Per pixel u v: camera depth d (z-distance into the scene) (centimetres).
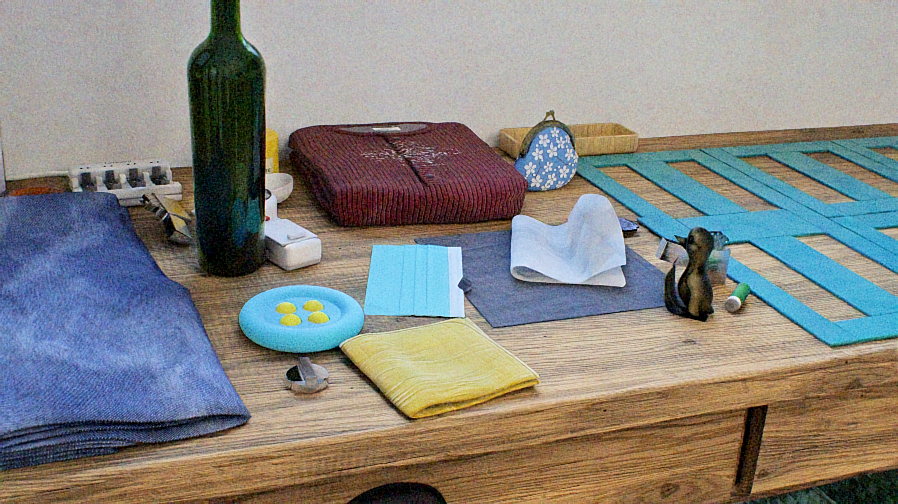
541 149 138.7
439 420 87.6
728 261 115.0
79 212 117.8
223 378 88.8
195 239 119.9
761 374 98.3
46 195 119.1
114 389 85.4
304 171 137.8
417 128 146.3
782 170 155.2
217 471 81.6
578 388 93.4
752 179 149.0
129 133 139.4
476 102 155.5
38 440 78.6
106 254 110.3
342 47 145.3
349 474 86.1
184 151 142.9
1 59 130.4
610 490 101.1
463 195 125.6
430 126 147.2
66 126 136.2
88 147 138.2
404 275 112.7
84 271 105.6
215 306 104.6
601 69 160.8
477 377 92.0
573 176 147.5
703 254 105.3
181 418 82.9
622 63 161.7
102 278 104.7
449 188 125.9
